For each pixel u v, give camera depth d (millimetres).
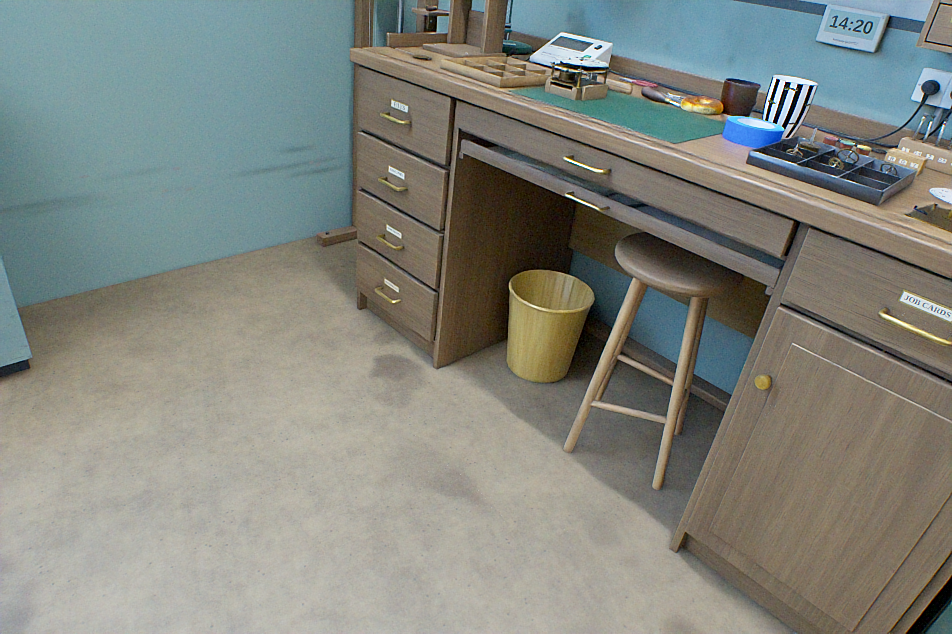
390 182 1882
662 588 1396
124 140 2072
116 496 1455
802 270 1060
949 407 948
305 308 2258
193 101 2169
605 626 1302
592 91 1490
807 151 1222
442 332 1956
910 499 1025
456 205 1744
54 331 1982
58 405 1695
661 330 2088
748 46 1622
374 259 2073
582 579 1397
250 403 1789
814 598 1213
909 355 971
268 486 1535
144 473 1525
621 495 1630
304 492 1531
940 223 977
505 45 2014
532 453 1734
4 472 1475
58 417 1655
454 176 1689
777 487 1208
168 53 2043
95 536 1355
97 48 1897
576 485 1645
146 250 2291
